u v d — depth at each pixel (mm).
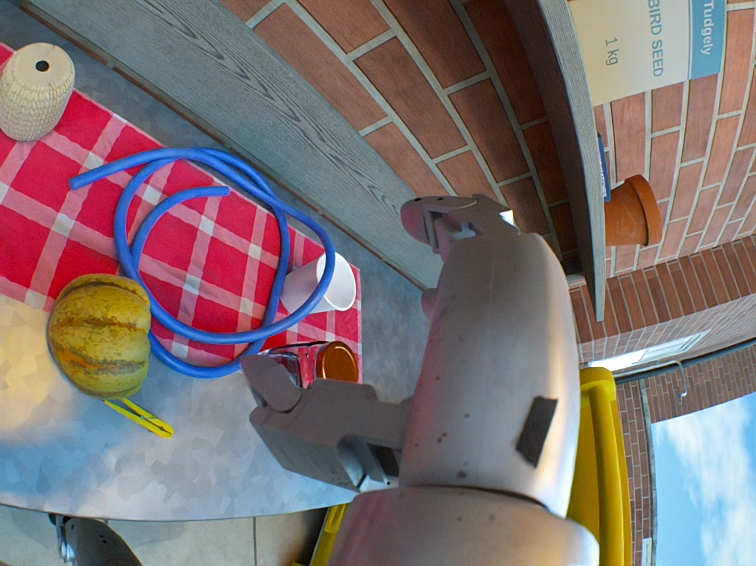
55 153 226
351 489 99
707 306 1274
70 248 235
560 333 69
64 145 234
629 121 424
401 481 67
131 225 295
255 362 135
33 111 168
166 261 324
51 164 222
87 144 257
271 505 347
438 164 546
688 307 1340
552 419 59
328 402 102
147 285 299
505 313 74
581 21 206
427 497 50
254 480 341
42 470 166
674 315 1378
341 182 535
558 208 643
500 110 441
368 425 90
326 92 417
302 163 493
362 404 98
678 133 423
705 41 181
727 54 259
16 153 188
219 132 462
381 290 693
